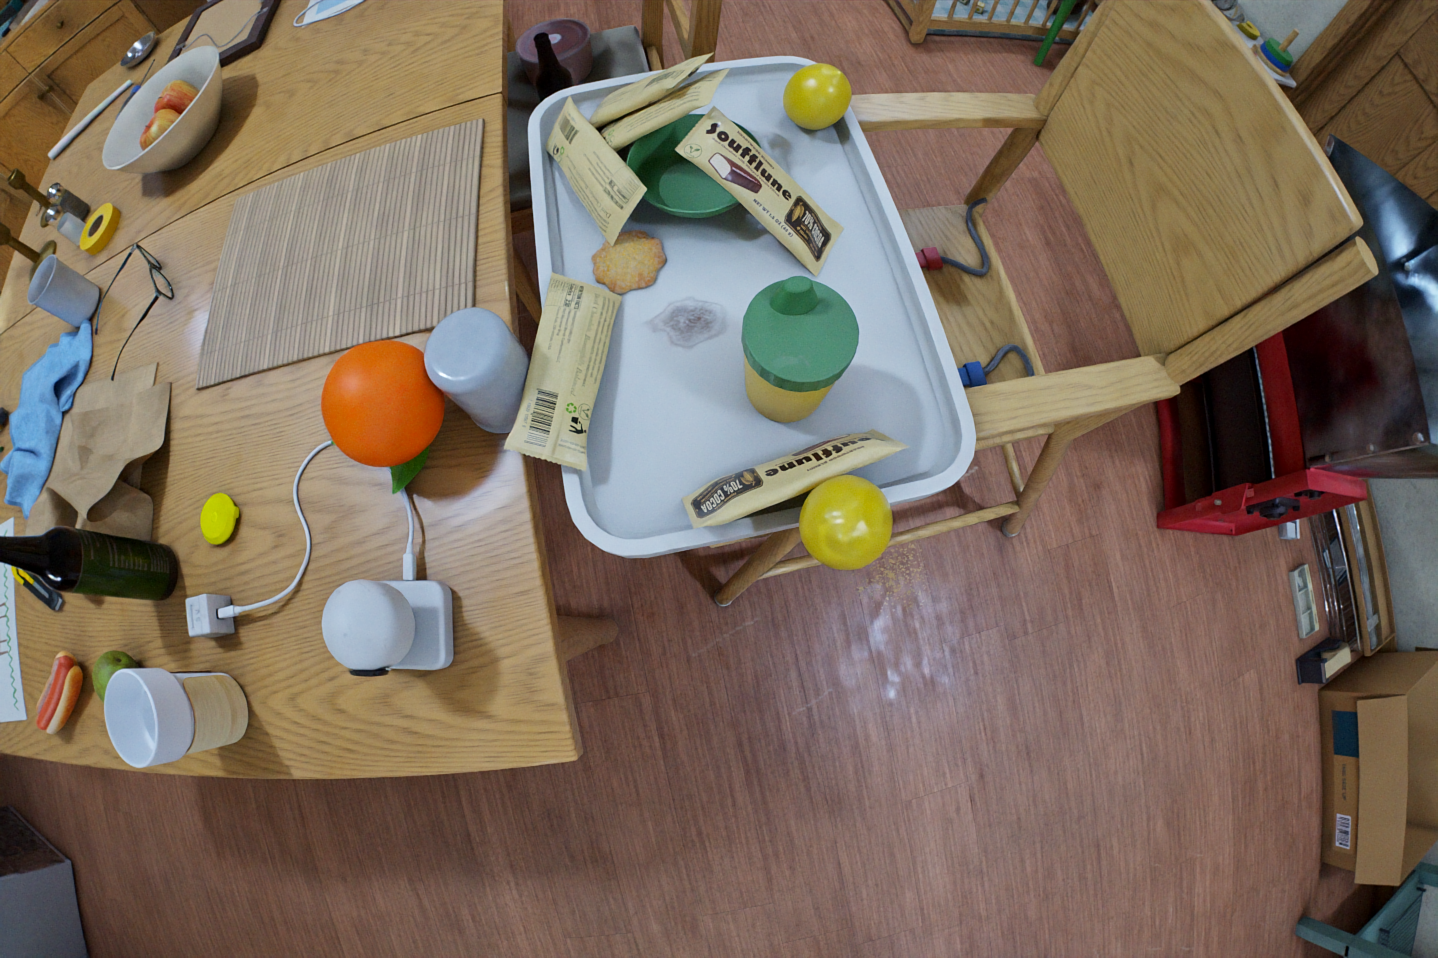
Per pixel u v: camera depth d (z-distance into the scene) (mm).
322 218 530
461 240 516
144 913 930
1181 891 983
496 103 567
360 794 1075
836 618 1175
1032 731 1109
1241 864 983
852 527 357
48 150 1261
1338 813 928
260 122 584
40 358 508
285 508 461
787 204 465
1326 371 674
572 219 510
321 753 410
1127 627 1156
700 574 1197
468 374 385
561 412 426
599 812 1081
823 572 1197
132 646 425
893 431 462
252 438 477
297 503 459
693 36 653
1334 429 658
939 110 562
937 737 1113
